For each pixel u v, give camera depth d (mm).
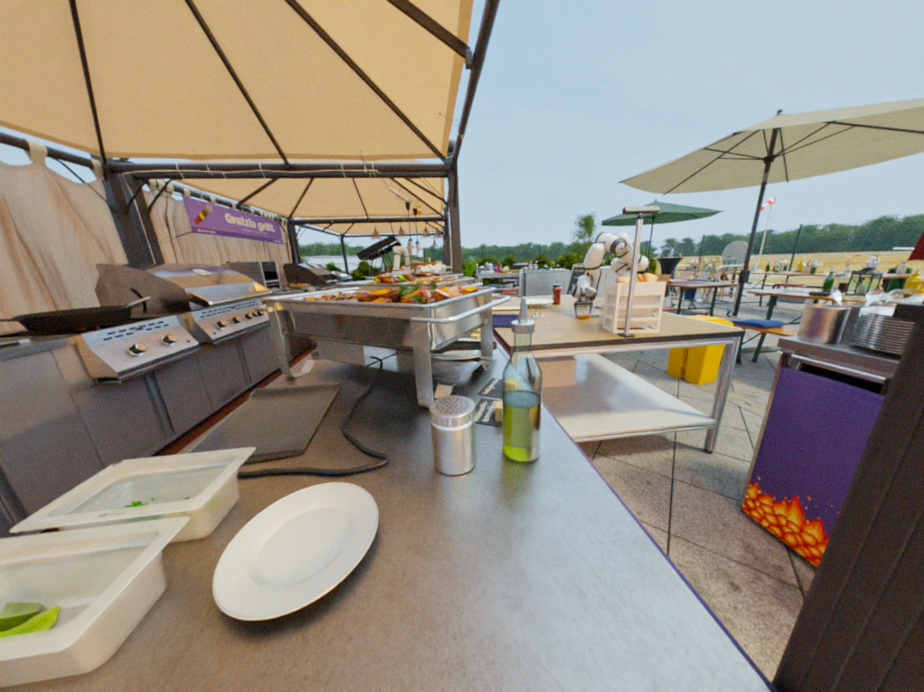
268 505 385
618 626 245
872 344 955
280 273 5162
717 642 232
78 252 2213
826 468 1023
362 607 266
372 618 257
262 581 284
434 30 1232
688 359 2725
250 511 376
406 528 344
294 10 1581
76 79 1785
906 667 149
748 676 213
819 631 184
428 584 283
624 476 1602
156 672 227
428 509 369
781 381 1138
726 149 3563
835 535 174
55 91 1767
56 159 2063
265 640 244
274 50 1763
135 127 2108
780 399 1144
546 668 221
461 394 688
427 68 1527
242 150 2369
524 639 239
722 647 229
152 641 246
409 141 2432
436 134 2234
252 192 3976
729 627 938
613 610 256
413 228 8441
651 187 4143
